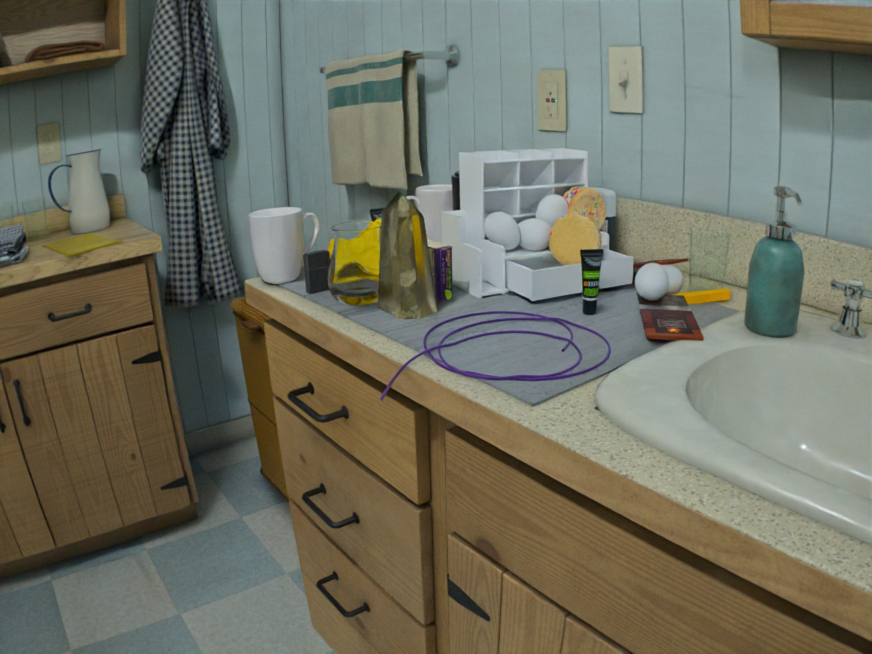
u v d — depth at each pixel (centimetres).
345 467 88.5
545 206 90.2
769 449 67.1
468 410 60.3
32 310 129.2
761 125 82.7
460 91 133.7
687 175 95.7
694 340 67.5
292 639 134.6
